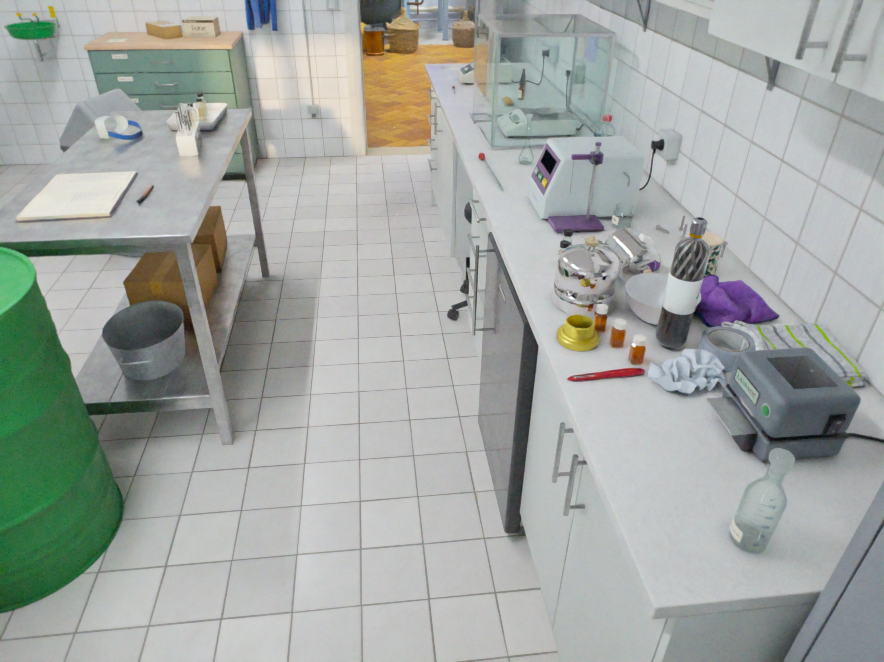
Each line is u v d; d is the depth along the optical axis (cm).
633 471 113.3
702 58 194.0
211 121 277.4
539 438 170.3
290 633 183.3
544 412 163.6
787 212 158.3
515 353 175.3
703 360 134.3
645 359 141.0
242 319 318.0
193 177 233.5
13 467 169.3
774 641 100.6
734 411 119.3
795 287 156.9
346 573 199.6
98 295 335.3
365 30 827.8
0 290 166.0
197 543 208.2
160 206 211.6
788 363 116.5
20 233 193.6
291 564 202.0
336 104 495.8
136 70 421.1
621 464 114.7
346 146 514.6
